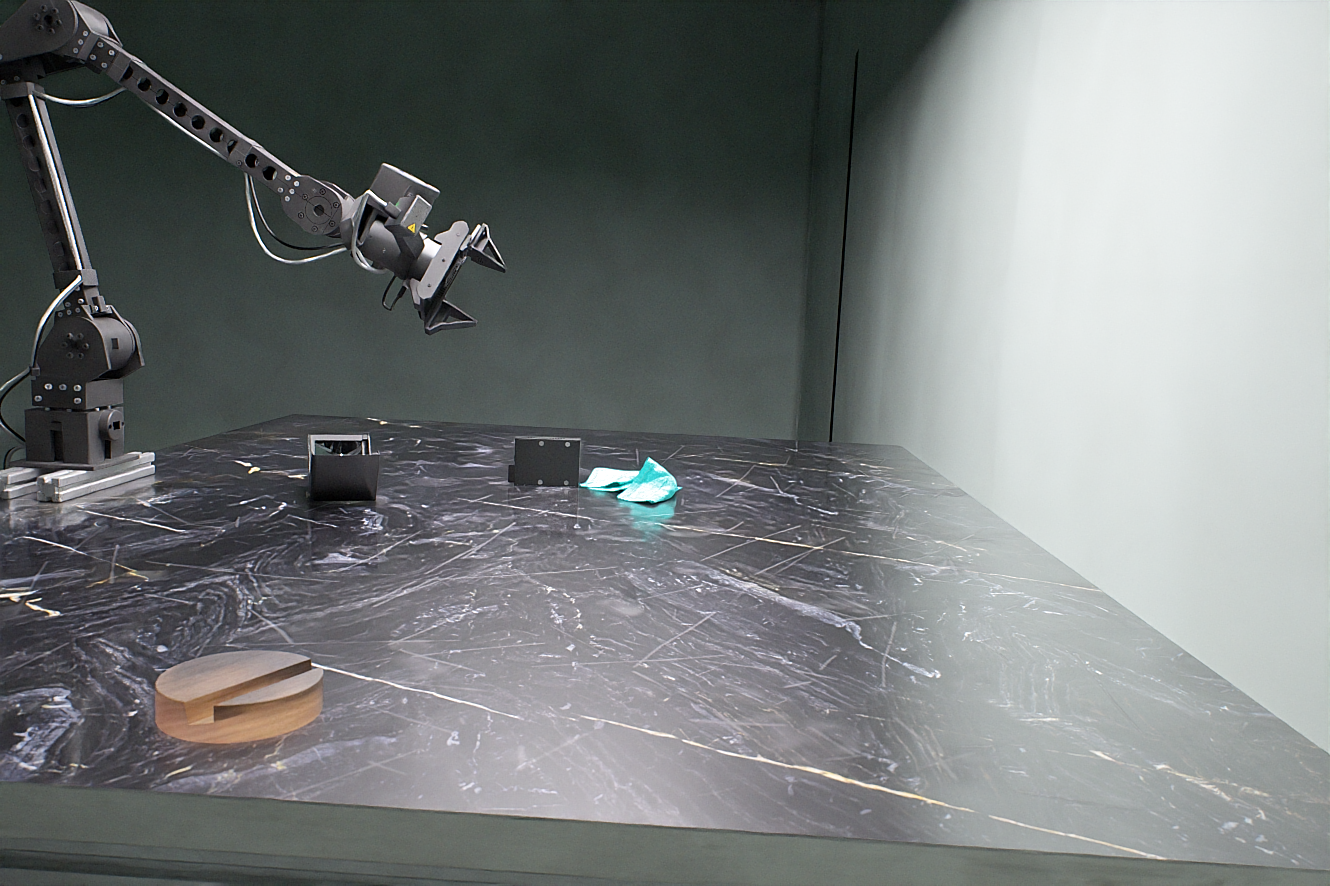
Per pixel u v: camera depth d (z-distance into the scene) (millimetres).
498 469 1698
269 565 1053
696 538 1265
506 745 658
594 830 568
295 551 1113
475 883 595
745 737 687
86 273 1355
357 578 1021
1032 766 663
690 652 850
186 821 579
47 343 1347
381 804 575
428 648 830
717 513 1423
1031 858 559
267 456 1720
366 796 583
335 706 706
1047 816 597
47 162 1343
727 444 2137
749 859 566
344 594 966
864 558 1203
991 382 1958
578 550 1177
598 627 903
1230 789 644
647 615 945
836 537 1307
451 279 1362
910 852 561
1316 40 939
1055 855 558
